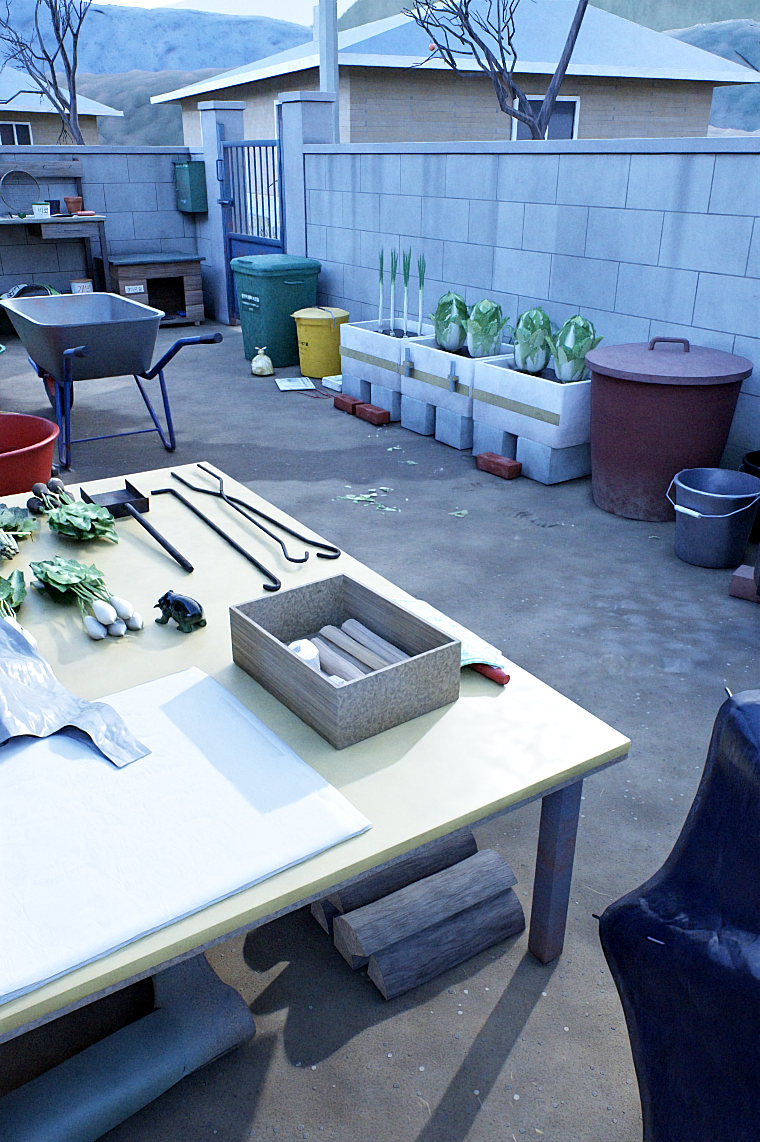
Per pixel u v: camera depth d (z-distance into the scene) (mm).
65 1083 1151
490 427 3725
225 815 1107
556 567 2826
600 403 3123
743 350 3216
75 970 904
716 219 3191
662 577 2764
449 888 1461
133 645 1504
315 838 1069
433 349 3971
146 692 1360
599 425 3159
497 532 3088
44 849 1050
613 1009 1361
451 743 1255
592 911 1542
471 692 1375
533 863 1639
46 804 1124
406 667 1261
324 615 1529
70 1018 1341
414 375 4114
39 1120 1108
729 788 1146
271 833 1077
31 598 1662
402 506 3315
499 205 4100
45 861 1033
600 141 3527
